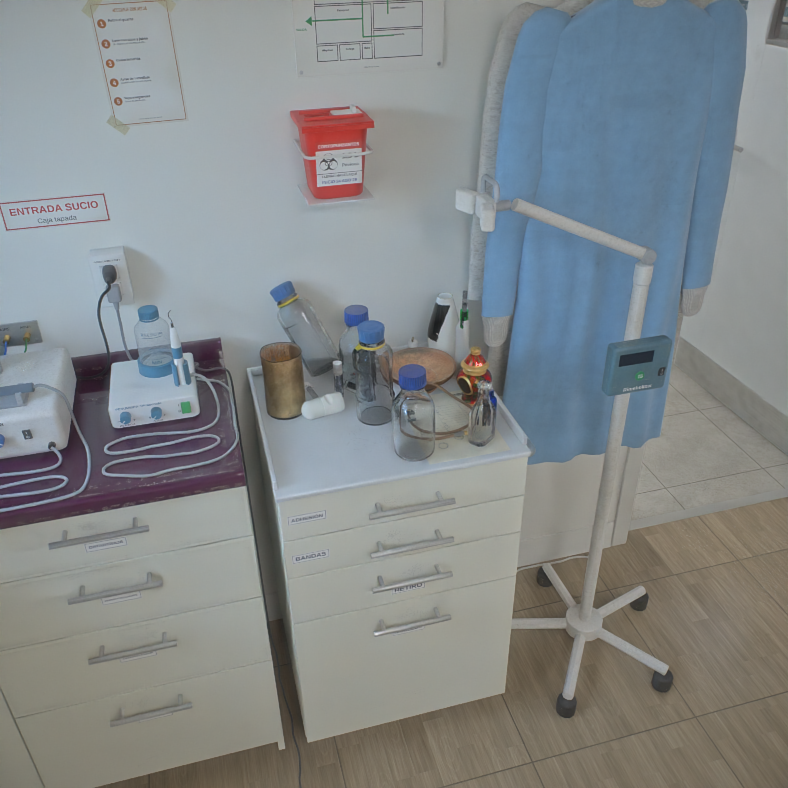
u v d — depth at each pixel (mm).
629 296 1779
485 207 1342
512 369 1826
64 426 1444
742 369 3036
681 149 1628
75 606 1491
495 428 1594
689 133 1611
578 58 1466
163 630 1584
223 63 1476
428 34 1543
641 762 1877
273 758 1900
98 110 1461
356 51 1523
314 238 1706
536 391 1867
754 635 2194
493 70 1549
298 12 1460
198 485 1392
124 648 1581
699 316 3233
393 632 1643
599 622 2115
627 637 2195
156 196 1570
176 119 1505
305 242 1705
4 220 1517
